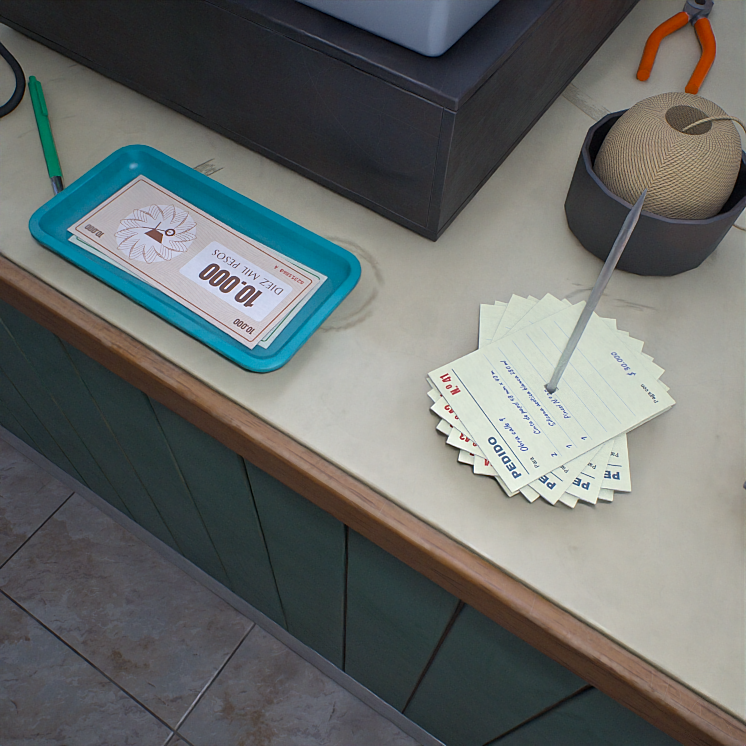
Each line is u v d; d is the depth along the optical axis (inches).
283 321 16.69
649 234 16.73
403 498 14.62
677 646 13.27
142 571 49.61
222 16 16.62
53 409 32.65
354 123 16.68
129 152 18.89
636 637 13.33
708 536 14.47
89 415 29.19
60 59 21.97
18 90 20.38
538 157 20.50
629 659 13.11
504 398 15.02
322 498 15.39
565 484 14.04
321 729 44.76
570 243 18.72
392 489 14.72
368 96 15.83
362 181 17.97
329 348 16.56
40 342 25.15
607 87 22.43
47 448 42.42
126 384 22.74
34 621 47.50
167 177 18.96
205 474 25.27
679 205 16.41
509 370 15.41
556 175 20.12
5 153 19.60
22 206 18.56
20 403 36.53
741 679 13.00
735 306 17.80
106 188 18.70
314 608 31.35
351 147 17.31
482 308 16.42
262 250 17.81
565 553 14.15
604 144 17.38
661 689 12.85
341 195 19.30
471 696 26.47
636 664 13.06
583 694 19.21
